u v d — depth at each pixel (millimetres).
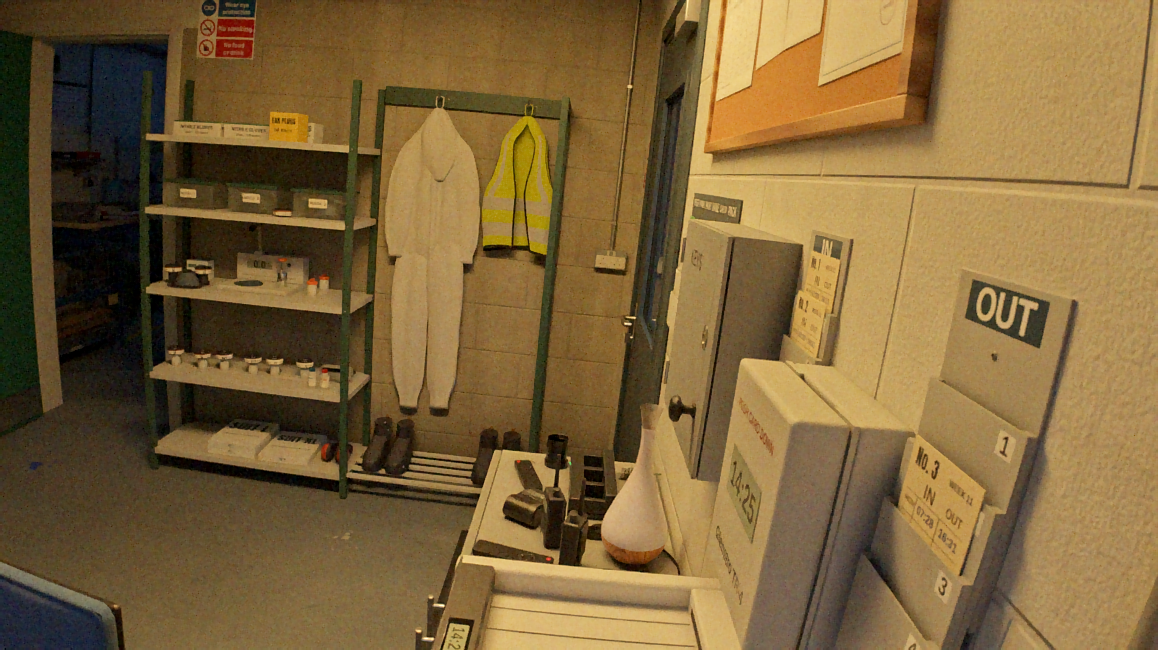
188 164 3035
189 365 3044
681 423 922
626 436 2529
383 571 2508
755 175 998
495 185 2988
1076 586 280
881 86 542
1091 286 297
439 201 3017
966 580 347
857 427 456
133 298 5509
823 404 499
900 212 518
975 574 342
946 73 454
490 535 1274
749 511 530
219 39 2934
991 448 355
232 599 2201
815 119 685
